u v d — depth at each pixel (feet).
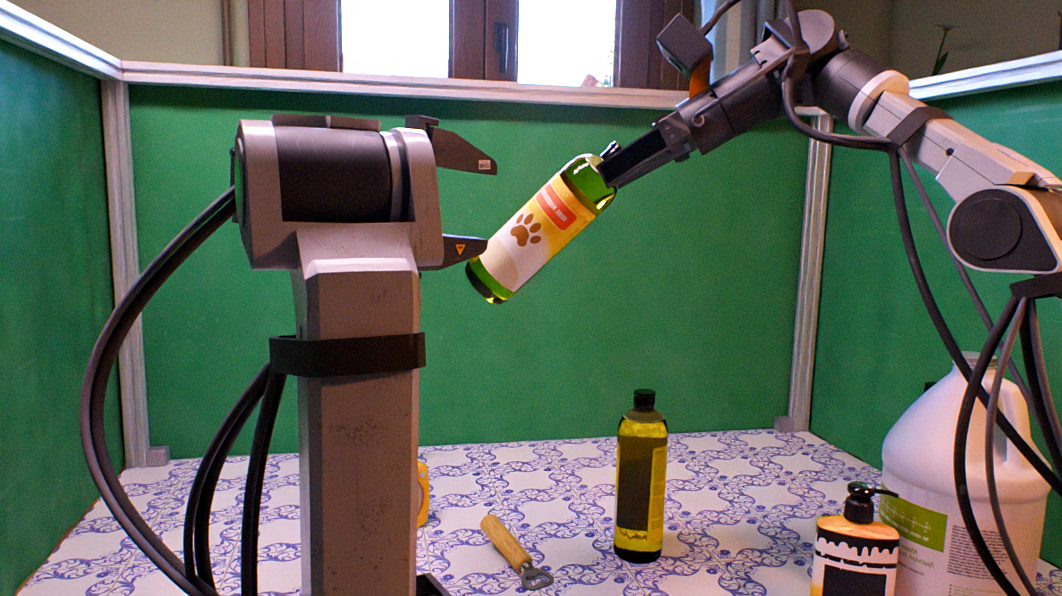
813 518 3.447
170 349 3.931
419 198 1.199
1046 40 4.999
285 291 4.009
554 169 4.220
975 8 5.565
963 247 1.792
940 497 2.377
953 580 2.381
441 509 3.459
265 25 5.286
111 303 3.745
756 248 4.574
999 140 3.290
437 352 4.244
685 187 4.409
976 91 3.351
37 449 2.861
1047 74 2.933
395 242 1.155
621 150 2.335
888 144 1.980
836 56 2.146
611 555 3.052
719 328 4.602
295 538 3.141
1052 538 3.064
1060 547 3.027
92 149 3.495
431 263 1.209
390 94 3.867
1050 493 3.071
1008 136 3.244
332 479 1.106
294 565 2.916
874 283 4.122
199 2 5.206
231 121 3.825
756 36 5.178
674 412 4.629
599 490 3.720
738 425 4.742
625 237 4.382
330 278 1.053
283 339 1.101
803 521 3.413
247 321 4.000
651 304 4.483
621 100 4.131
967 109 3.467
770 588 2.820
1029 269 1.674
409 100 3.995
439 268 2.336
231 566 2.898
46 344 2.980
